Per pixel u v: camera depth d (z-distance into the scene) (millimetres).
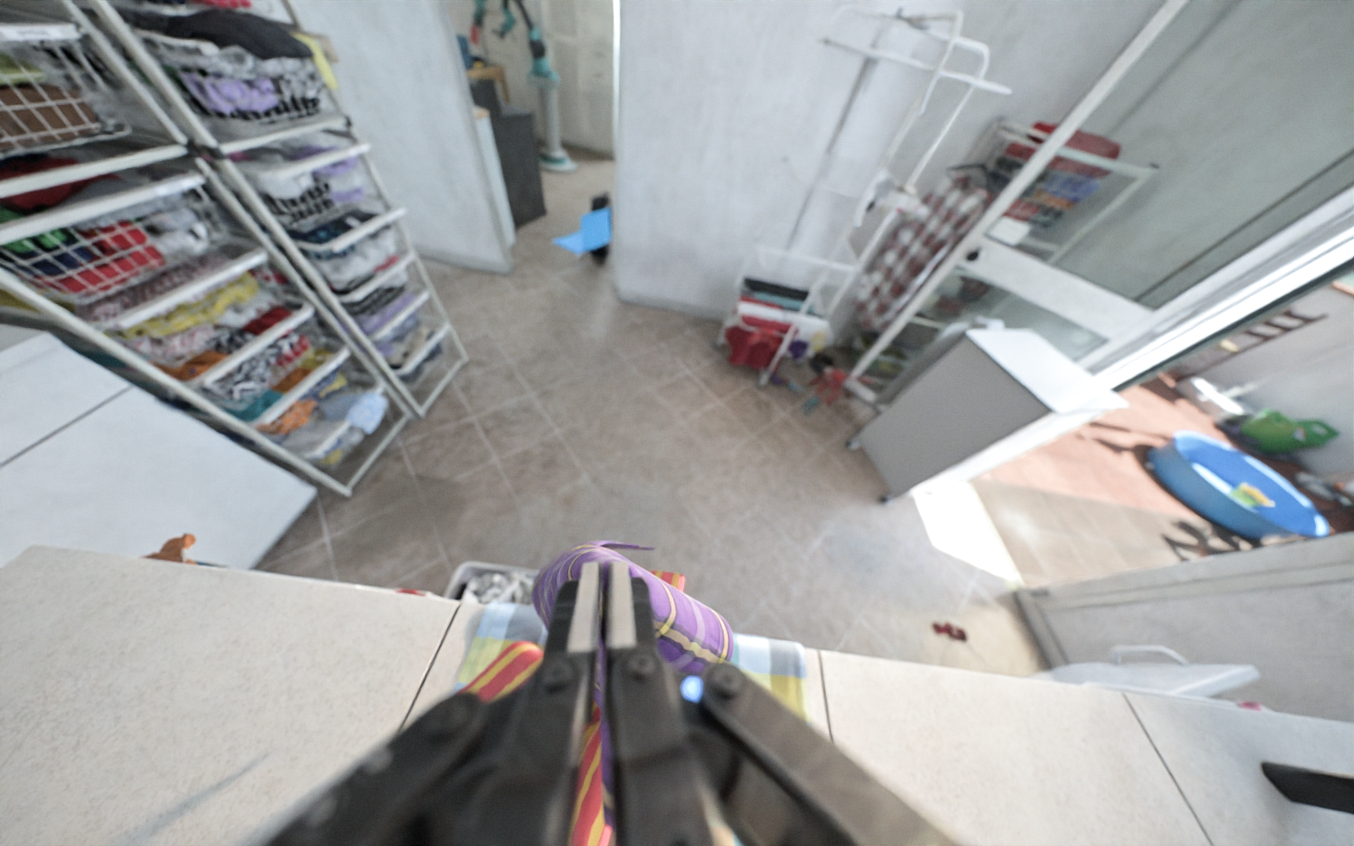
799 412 2107
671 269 2305
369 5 1469
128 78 658
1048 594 1460
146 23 780
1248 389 2969
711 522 1540
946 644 1388
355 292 1132
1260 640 965
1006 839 314
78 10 594
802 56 1458
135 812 241
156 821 240
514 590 1045
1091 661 1295
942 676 391
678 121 1675
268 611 321
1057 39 1350
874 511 1740
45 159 710
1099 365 1434
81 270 683
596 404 1854
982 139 1612
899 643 1358
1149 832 336
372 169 1135
